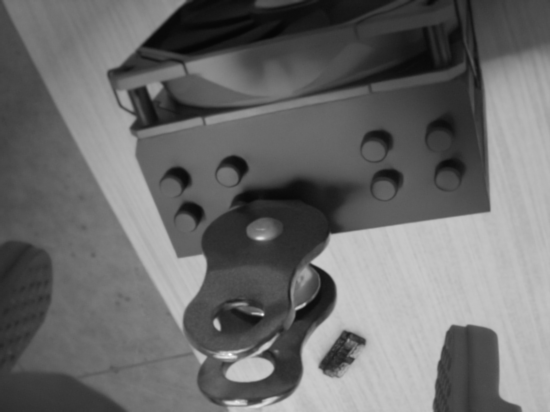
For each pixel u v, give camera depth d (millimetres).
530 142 425
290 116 271
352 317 510
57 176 1459
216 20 312
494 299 490
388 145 271
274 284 244
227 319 273
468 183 280
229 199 293
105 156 454
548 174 435
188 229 295
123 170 459
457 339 174
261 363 541
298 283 272
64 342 1720
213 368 250
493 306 494
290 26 283
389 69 265
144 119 278
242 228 269
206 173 287
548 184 439
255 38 275
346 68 259
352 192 287
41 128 1398
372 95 263
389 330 513
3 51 1306
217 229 270
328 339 523
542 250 466
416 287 491
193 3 335
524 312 494
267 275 247
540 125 418
